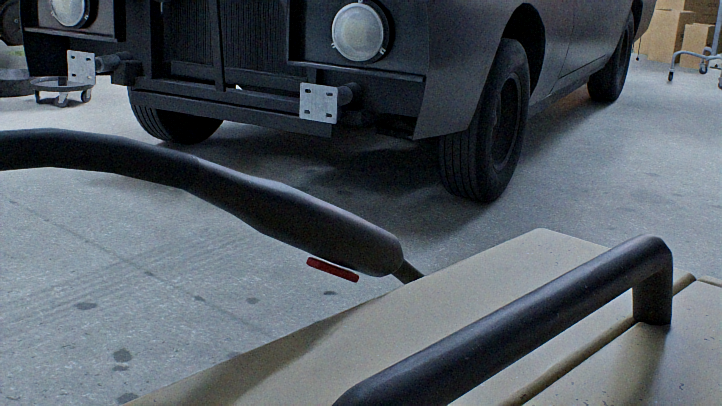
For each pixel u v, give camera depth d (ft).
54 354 6.811
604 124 17.050
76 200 10.624
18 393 6.212
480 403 1.307
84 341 7.055
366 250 1.735
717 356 1.498
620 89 19.772
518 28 12.013
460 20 8.755
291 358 1.414
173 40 10.636
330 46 8.874
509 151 11.753
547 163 13.712
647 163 14.086
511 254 1.945
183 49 10.601
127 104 16.462
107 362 6.739
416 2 8.303
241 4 10.023
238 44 10.193
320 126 9.672
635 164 13.973
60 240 9.262
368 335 1.512
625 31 19.686
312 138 14.511
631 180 12.977
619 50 18.646
